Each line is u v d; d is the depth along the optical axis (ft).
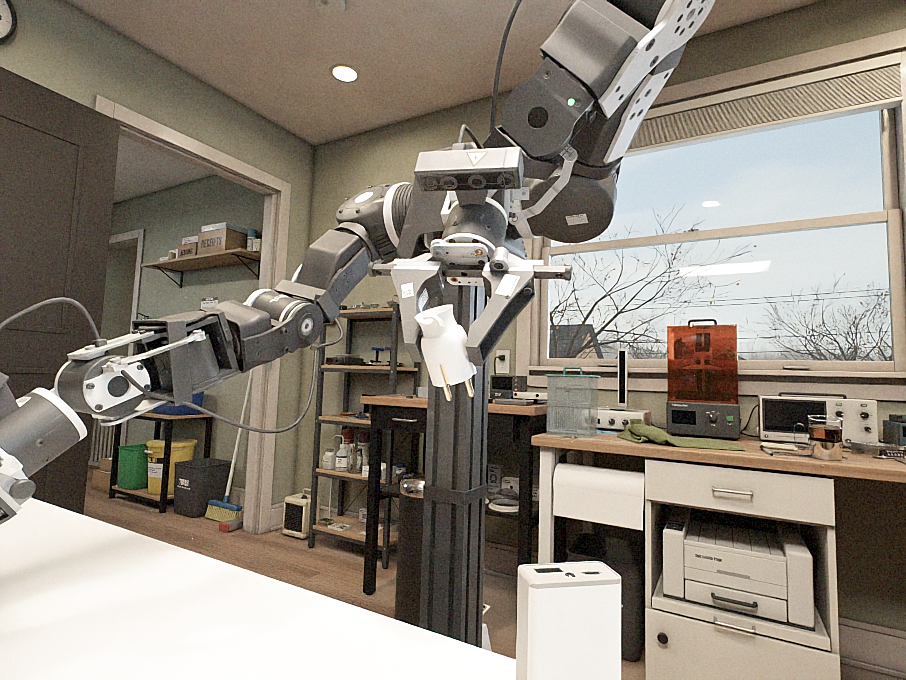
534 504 6.431
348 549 8.447
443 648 1.155
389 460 7.774
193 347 1.630
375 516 6.808
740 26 6.579
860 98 5.751
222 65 7.828
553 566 0.751
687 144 6.737
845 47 5.933
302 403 9.992
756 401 6.102
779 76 6.265
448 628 1.971
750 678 4.126
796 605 4.116
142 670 1.035
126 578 1.482
